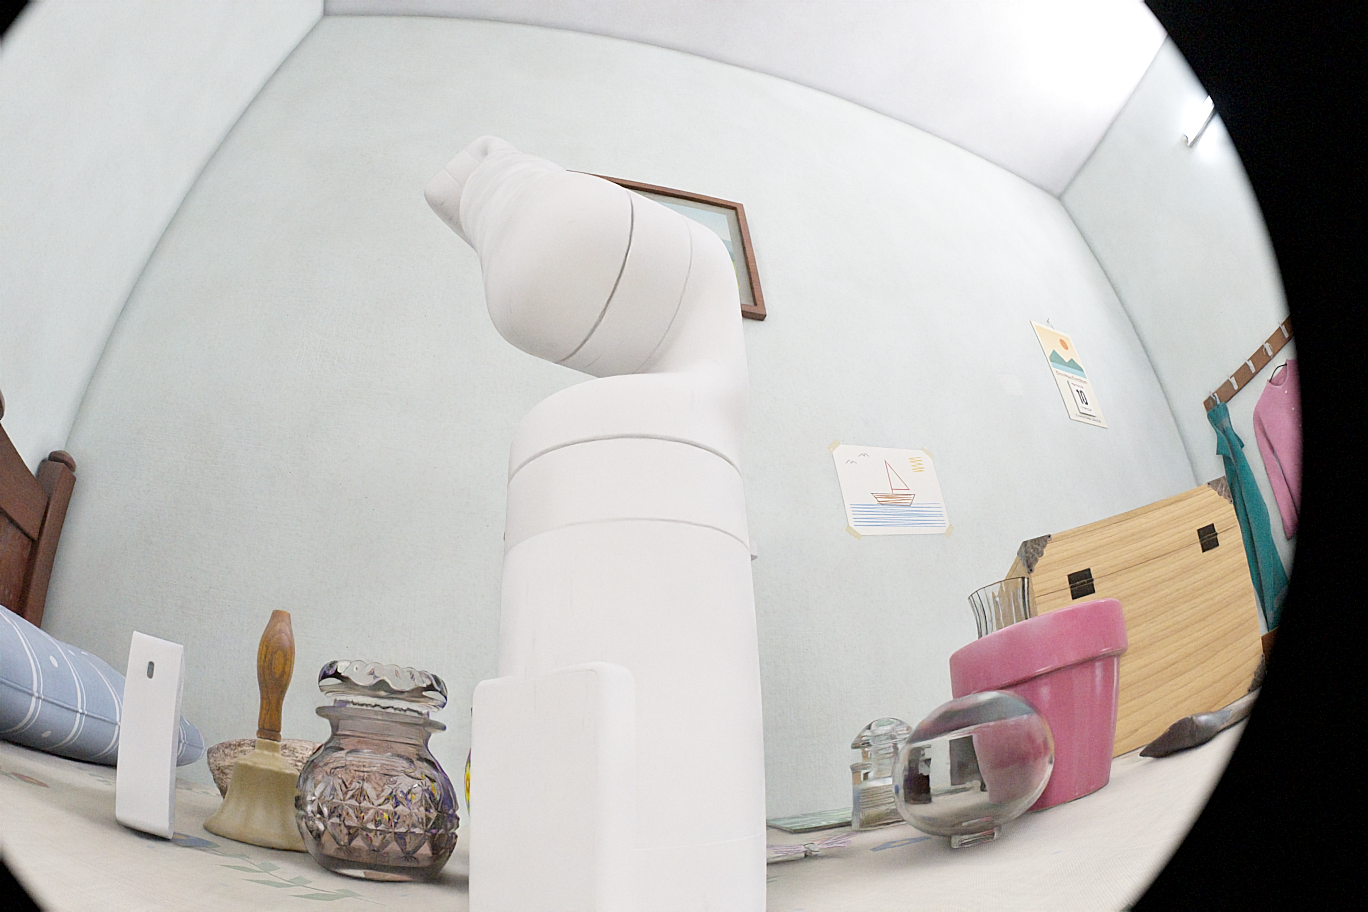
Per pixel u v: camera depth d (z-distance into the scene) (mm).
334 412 1147
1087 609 298
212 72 1275
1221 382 1581
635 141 1765
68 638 815
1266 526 1224
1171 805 140
